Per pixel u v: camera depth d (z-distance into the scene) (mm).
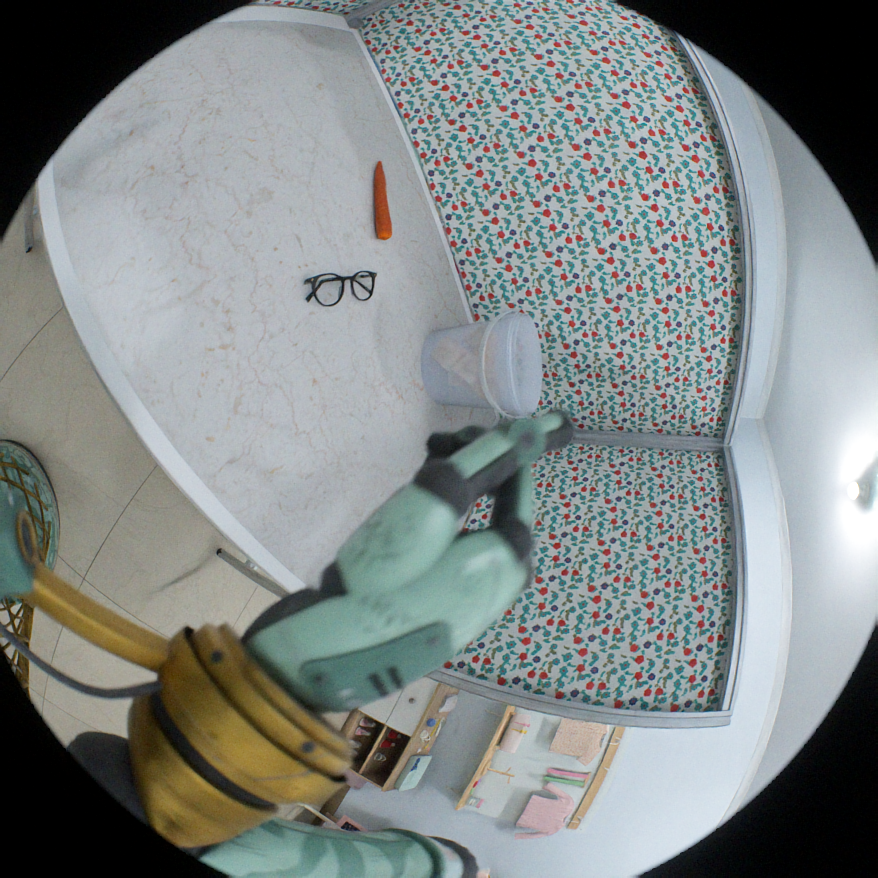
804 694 506
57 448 522
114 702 516
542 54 303
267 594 1201
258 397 375
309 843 53
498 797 1155
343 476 506
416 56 381
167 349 269
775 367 1791
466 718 1645
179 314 274
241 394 354
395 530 86
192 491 306
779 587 1292
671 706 379
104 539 656
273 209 345
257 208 324
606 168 459
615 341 724
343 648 73
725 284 489
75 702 355
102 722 421
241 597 1095
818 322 972
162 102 138
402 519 88
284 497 415
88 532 607
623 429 881
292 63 260
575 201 545
